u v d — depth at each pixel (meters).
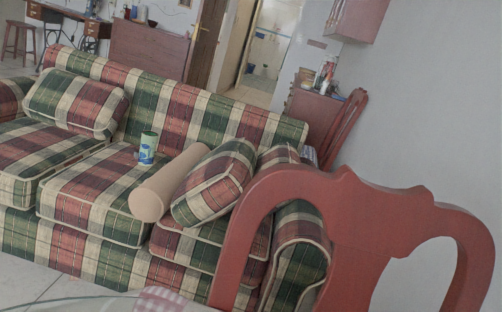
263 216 0.492
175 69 3.851
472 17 1.108
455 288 0.548
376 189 0.498
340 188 0.492
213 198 1.144
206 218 1.187
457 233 0.516
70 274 1.357
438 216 0.509
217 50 5.300
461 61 1.083
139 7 4.118
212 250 1.233
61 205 1.266
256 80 8.940
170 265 1.283
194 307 0.495
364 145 1.812
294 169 0.485
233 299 0.513
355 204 0.498
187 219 1.182
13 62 4.162
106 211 1.251
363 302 0.535
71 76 1.724
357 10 2.329
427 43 1.411
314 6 3.850
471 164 0.864
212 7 3.489
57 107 1.645
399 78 1.614
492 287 0.679
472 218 0.513
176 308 0.485
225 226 1.318
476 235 0.518
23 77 1.848
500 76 0.866
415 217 0.507
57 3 4.241
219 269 0.503
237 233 0.494
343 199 0.495
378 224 0.505
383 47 2.086
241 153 1.322
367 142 1.778
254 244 1.276
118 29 3.821
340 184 0.491
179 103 1.823
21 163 1.335
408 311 0.930
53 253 1.336
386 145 1.496
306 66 4.041
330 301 0.532
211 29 3.683
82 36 3.908
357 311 0.538
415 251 0.992
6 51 4.041
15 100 1.695
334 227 0.501
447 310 0.552
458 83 1.058
